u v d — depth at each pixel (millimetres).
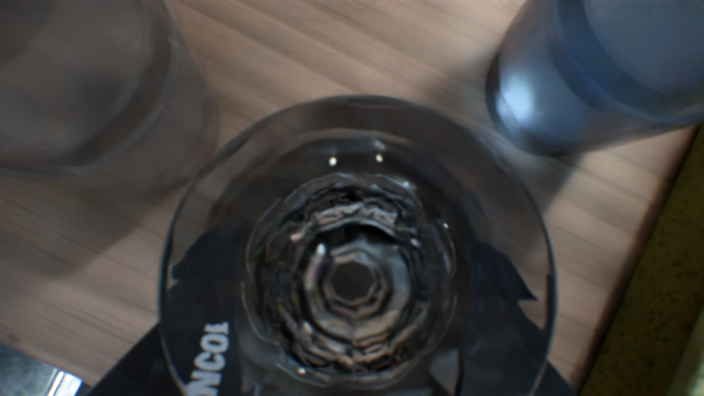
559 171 248
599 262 245
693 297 199
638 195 249
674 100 253
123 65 243
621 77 253
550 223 246
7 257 233
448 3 252
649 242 245
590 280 244
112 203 237
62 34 243
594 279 244
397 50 249
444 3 252
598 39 254
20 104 239
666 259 226
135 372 113
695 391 178
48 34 242
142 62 243
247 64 245
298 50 247
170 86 243
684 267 212
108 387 110
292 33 248
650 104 253
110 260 235
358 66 248
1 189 236
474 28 252
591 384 234
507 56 251
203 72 244
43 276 233
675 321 202
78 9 244
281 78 246
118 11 245
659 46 255
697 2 258
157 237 237
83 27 243
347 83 247
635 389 205
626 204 248
